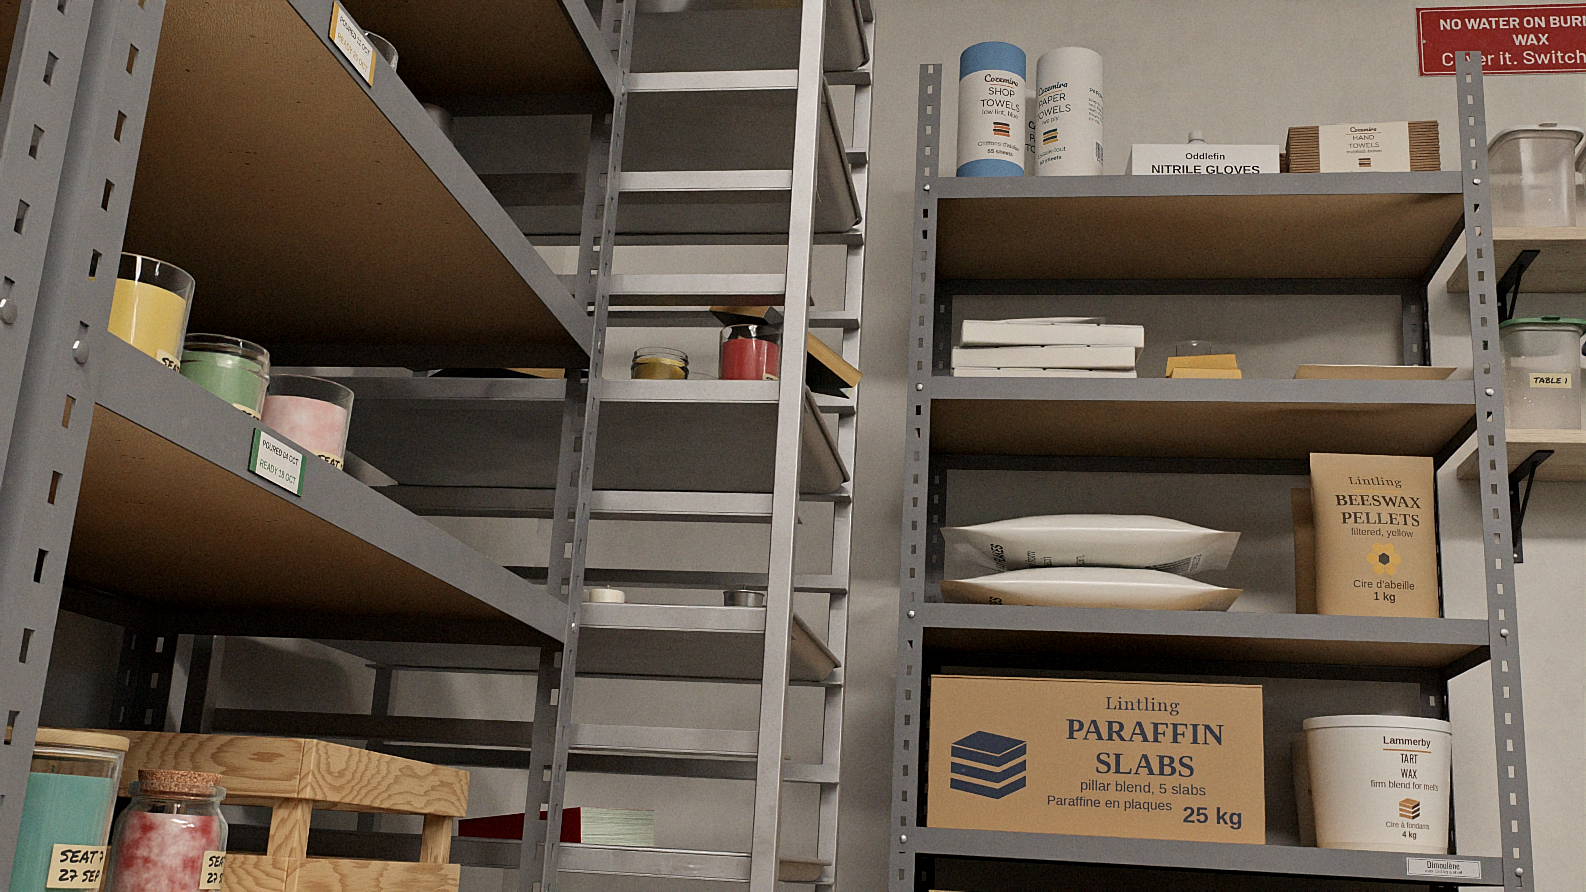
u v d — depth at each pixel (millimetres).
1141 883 2777
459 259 1482
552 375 1963
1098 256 2923
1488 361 2440
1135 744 2404
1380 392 2454
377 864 1310
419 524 1213
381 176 1309
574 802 2963
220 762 1193
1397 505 2448
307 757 1186
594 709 3004
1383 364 2955
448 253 1469
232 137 1252
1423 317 2931
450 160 1266
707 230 2273
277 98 1182
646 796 2946
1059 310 3077
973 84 2759
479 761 2163
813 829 2885
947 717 2466
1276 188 2566
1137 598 2483
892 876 2369
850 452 2204
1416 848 2305
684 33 2241
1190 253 2885
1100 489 2972
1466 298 2965
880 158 3219
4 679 727
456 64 1742
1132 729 2410
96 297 793
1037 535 2537
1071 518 2544
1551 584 2807
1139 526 2511
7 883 731
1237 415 2643
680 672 2079
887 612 2970
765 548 3038
